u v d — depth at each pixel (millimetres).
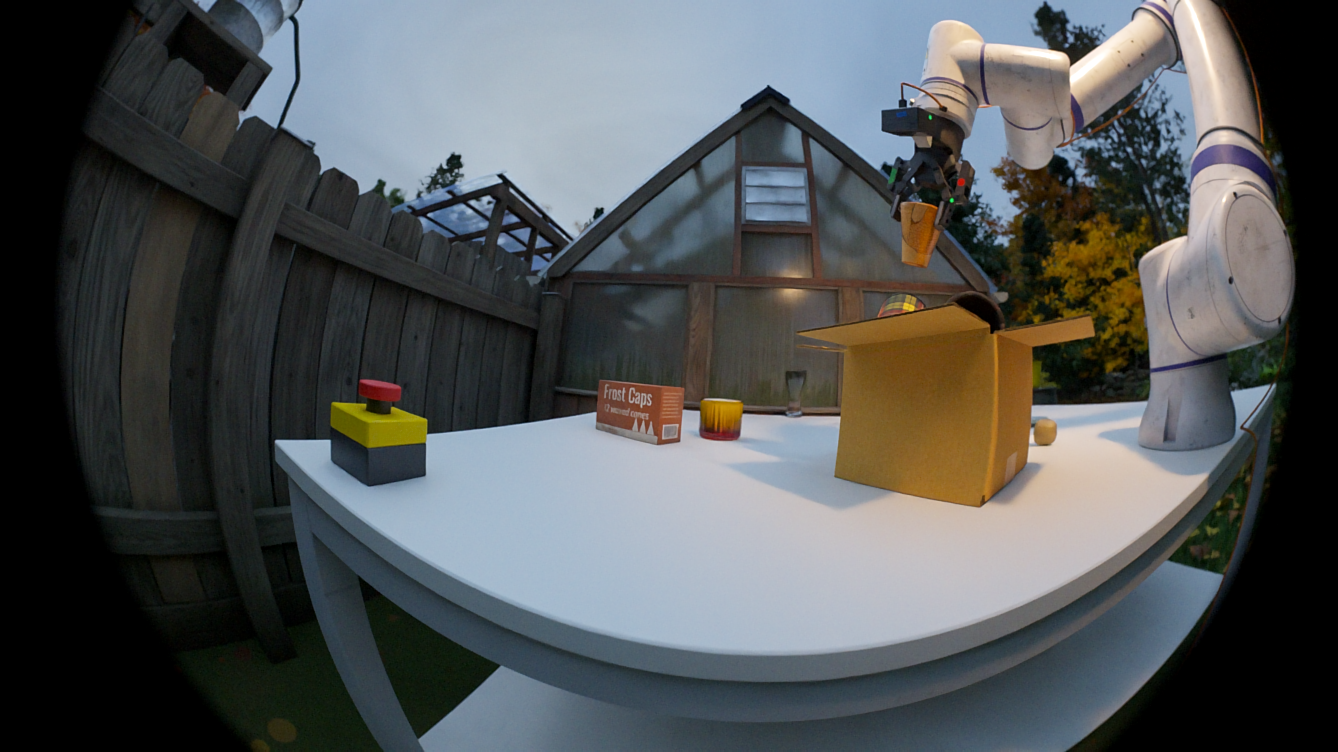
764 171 1791
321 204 591
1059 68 197
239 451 281
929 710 215
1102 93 207
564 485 306
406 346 934
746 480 382
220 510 186
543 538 187
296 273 537
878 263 1590
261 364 428
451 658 481
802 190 1728
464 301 1173
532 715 276
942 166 381
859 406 377
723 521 252
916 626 89
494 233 2701
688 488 342
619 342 1731
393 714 111
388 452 202
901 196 449
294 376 524
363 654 134
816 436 749
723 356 1627
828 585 144
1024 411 275
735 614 124
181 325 207
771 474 411
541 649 113
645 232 1847
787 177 1759
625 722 302
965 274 1453
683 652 98
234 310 313
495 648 114
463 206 3193
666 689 100
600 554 180
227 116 248
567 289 1838
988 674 65
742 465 461
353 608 155
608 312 1778
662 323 1715
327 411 617
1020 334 238
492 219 2722
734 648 98
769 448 599
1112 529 75
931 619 91
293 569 353
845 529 222
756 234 1737
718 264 1735
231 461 254
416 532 145
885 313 420
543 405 1595
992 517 179
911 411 310
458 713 221
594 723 289
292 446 172
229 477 237
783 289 1649
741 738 266
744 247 1732
